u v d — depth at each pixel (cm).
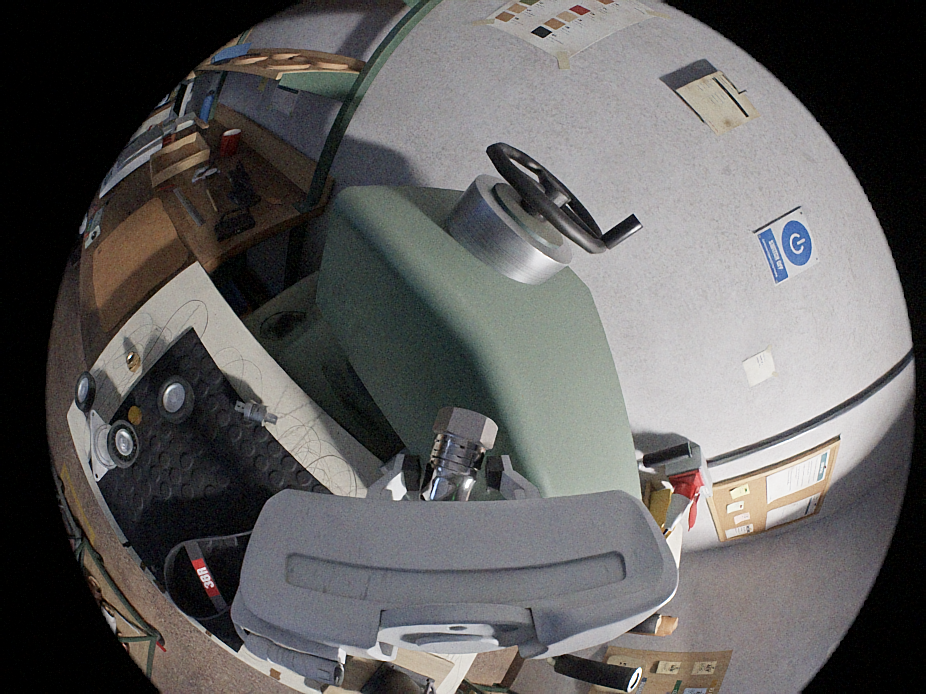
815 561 32.9
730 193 23.3
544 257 22.9
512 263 23.7
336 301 27.5
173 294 22.2
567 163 35.4
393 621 6.4
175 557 14.1
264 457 28.4
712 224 29.7
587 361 31.6
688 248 35.6
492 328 20.0
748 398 46.1
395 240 19.8
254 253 89.9
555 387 24.9
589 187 37.1
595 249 21.0
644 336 52.6
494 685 109.8
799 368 32.5
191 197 28.6
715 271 35.1
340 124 34.3
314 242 72.4
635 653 81.5
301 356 40.8
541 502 12.5
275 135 40.1
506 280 24.7
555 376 25.2
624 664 79.0
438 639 6.7
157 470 16.4
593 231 25.3
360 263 21.7
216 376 26.4
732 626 53.1
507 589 8.6
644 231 38.1
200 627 11.6
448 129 36.9
